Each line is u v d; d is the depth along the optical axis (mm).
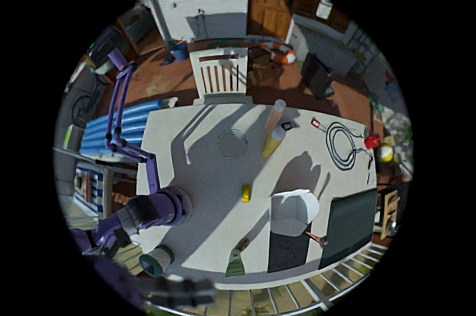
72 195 918
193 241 408
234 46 1701
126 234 115
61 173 723
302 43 1258
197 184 464
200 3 947
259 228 421
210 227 424
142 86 1530
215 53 571
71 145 813
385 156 949
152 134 517
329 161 475
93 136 906
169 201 333
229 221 430
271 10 1108
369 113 1403
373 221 365
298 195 432
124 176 1184
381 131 1313
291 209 434
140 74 1633
